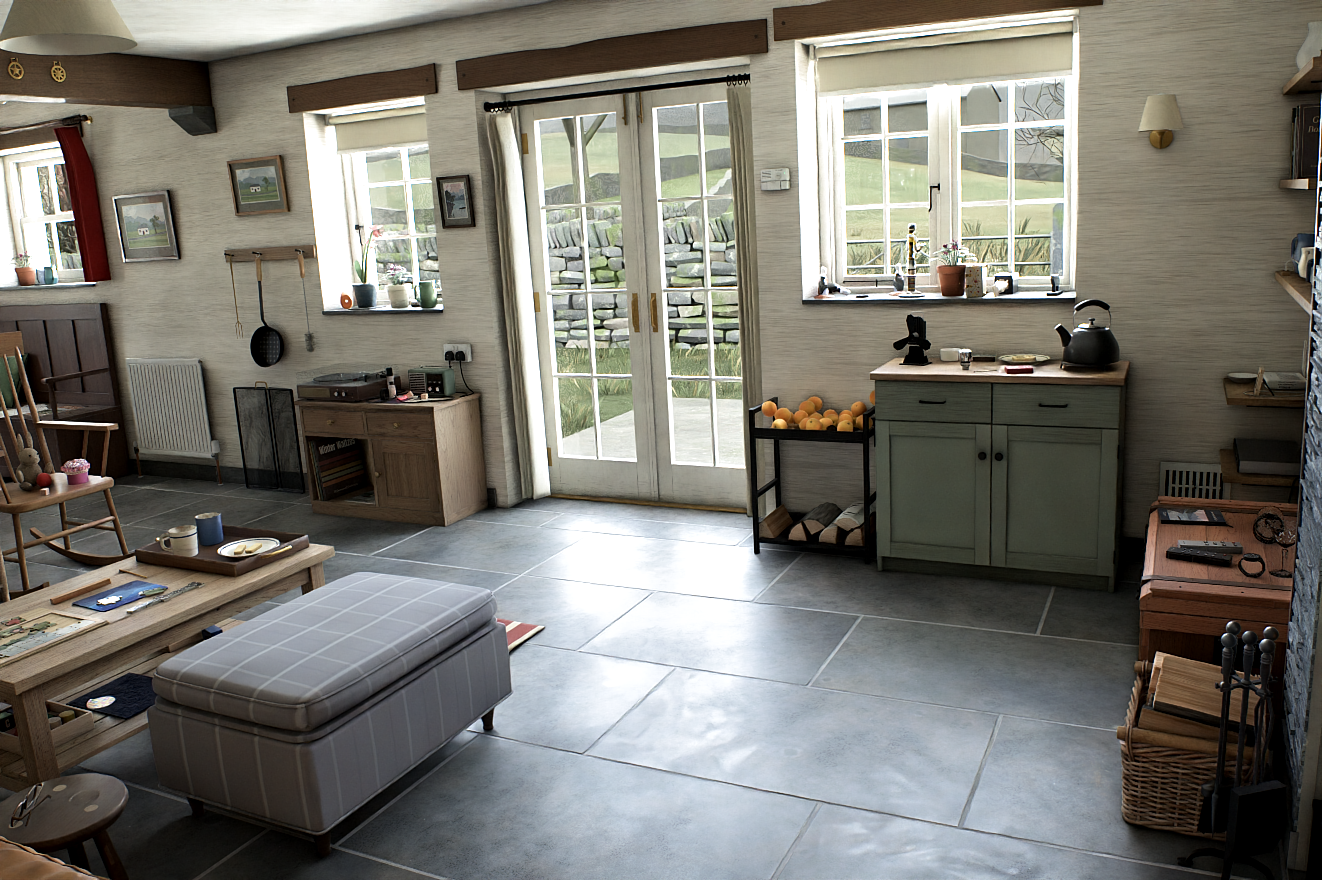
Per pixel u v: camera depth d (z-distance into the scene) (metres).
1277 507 3.382
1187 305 3.872
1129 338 3.985
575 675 3.416
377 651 2.597
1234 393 3.566
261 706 2.387
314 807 2.383
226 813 2.689
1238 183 3.714
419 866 2.427
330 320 5.714
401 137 5.490
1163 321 3.920
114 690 3.076
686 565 4.416
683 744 2.933
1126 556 4.140
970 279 4.217
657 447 5.310
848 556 4.417
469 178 5.114
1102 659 3.297
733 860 2.389
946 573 4.116
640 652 3.568
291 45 5.412
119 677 3.168
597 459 5.481
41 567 4.844
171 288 6.216
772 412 4.436
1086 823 2.438
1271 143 3.641
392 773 2.614
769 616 3.818
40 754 2.539
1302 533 2.402
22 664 2.553
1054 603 3.773
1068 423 3.760
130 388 6.472
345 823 2.619
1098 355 3.756
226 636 2.717
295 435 5.896
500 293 5.295
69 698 3.043
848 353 4.486
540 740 2.998
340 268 5.815
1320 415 2.226
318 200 5.641
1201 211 3.786
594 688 3.314
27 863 1.764
